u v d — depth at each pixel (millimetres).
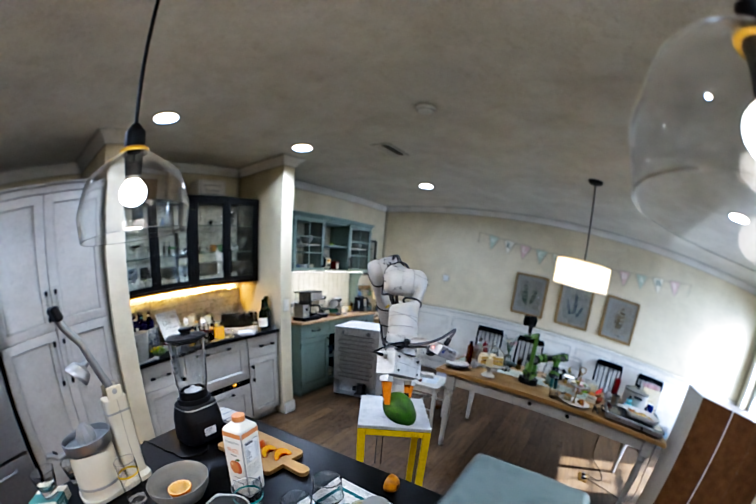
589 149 1260
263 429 1298
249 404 3173
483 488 280
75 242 1288
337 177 2893
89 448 752
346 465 1122
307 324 3568
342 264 3945
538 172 1934
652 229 2276
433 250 4505
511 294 4240
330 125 1557
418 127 1532
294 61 790
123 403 841
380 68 873
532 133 1302
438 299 4859
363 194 3696
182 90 851
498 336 4572
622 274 3253
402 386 1442
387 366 738
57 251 1217
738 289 2364
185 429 1111
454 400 4286
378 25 558
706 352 3004
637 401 2440
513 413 4118
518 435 3582
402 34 608
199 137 1485
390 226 4635
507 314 4411
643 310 3314
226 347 2688
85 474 777
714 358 2961
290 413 3610
